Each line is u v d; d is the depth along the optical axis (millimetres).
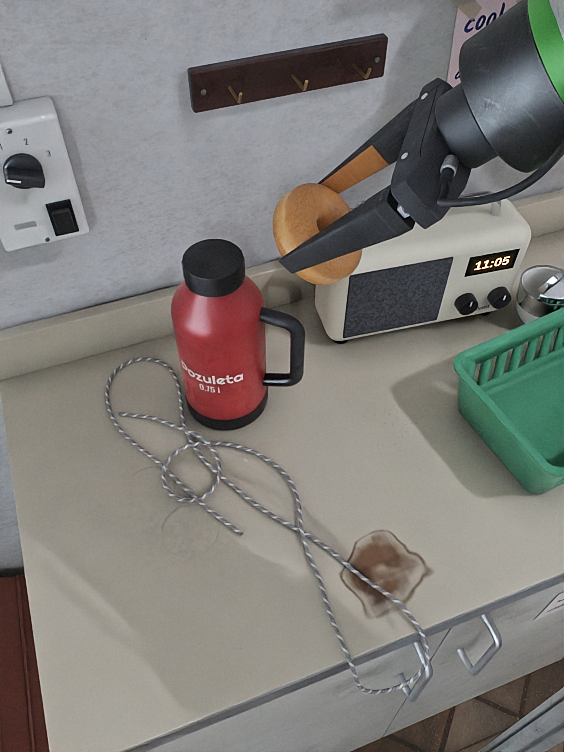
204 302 653
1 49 588
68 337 831
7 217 665
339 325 836
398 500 738
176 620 656
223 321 659
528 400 822
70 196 673
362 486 750
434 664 925
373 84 751
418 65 753
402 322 857
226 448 781
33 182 624
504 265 823
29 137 613
